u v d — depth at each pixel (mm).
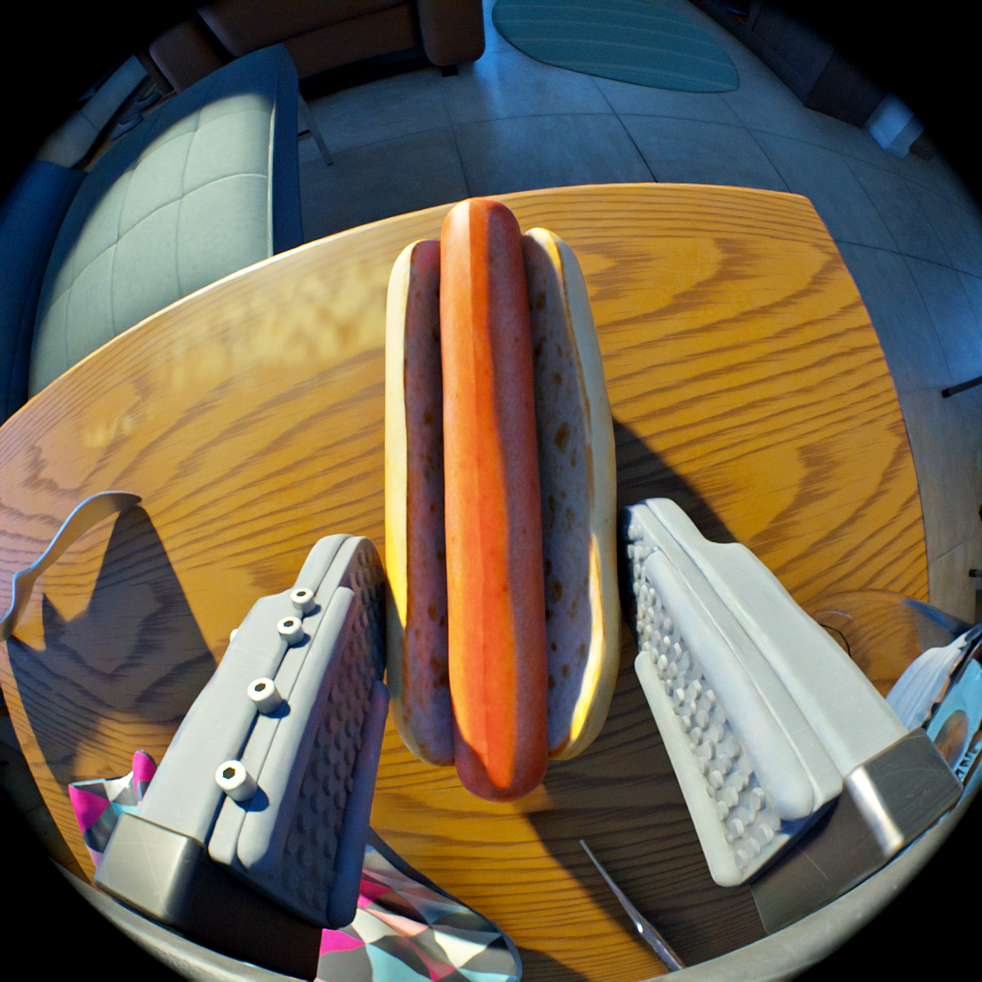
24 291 378
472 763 70
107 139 1017
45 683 115
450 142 858
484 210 80
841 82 644
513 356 82
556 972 96
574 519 86
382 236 122
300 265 123
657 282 117
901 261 788
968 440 733
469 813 106
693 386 114
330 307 121
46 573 119
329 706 56
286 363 120
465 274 81
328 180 863
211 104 375
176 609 115
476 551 77
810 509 110
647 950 96
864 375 112
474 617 75
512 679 72
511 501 78
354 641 70
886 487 108
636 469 113
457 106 873
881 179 819
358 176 859
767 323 115
